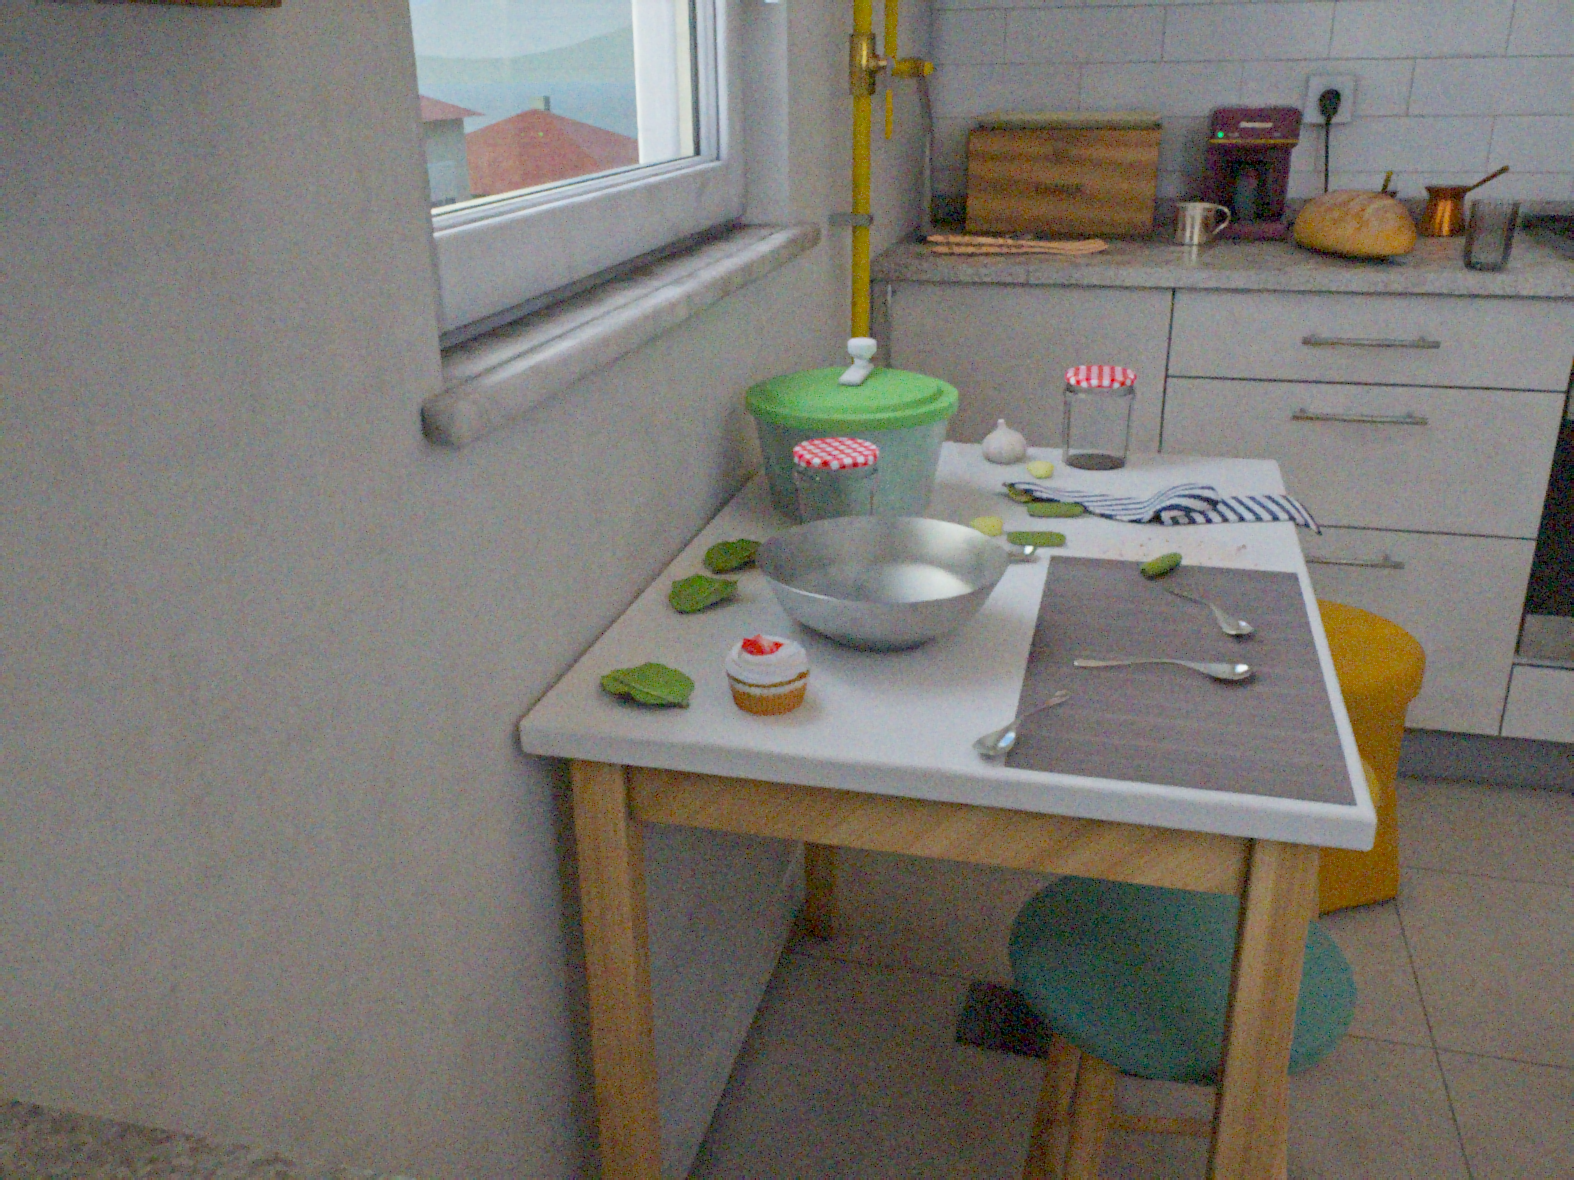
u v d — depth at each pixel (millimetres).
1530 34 2476
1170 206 2720
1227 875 998
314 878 820
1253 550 1398
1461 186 2507
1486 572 2262
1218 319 2225
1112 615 1239
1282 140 2415
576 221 1235
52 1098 627
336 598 819
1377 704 1937
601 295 1273
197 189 672
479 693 1015
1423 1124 1680
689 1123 1612
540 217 1161
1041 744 1011
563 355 1035
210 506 700
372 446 844
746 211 1753
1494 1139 1657
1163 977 1221
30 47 567
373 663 866
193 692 699
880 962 1988
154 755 674
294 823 795
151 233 643
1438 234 2489
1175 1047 1138
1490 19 2482
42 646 598
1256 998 1015
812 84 1843
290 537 769
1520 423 2168
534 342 1068
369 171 817
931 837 1048
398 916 923
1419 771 2473
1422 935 2035
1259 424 2267
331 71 772
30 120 570
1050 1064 1414
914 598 1256
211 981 732
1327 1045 1148
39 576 593
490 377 953
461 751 994
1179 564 1348
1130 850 1010
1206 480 1625
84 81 596
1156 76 2649
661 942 1496
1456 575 2276
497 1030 1095
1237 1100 1050
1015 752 1000
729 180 1672
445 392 912
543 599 1114
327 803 828
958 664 1147
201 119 671
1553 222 2566
